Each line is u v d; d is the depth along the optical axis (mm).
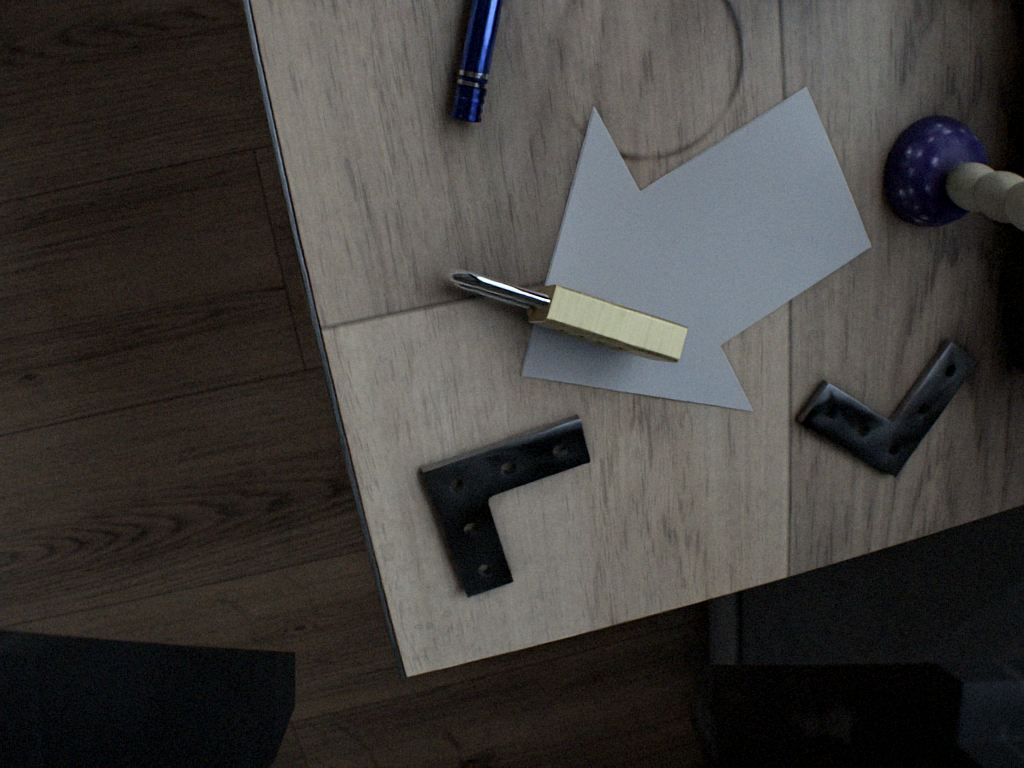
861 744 98
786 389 353
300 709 1168
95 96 836
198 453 1000
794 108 308
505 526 349
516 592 363
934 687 86
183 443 992
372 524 337
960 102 322
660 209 312
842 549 393
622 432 344
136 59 832
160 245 905
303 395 1001
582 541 360
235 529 1046
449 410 325
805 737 111
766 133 310
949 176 310
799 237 328
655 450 351
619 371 333
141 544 1027
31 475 966
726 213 318
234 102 868
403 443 326
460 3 273
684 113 302
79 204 871
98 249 892
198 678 115
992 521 598
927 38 309
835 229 330
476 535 343
